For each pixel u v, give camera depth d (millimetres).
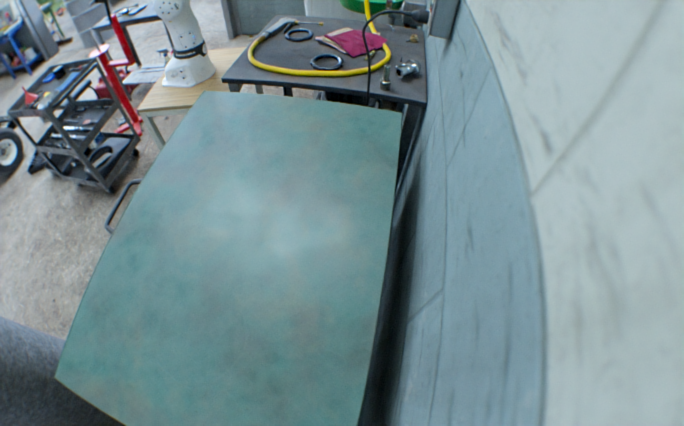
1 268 1374
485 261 259
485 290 245
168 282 480
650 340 68
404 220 854
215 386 396
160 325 440
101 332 424
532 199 191
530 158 199
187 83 991
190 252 511
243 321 451
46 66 3012
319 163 616
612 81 105
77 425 692
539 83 187
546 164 175
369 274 494
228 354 423
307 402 389
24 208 1645
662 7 58
